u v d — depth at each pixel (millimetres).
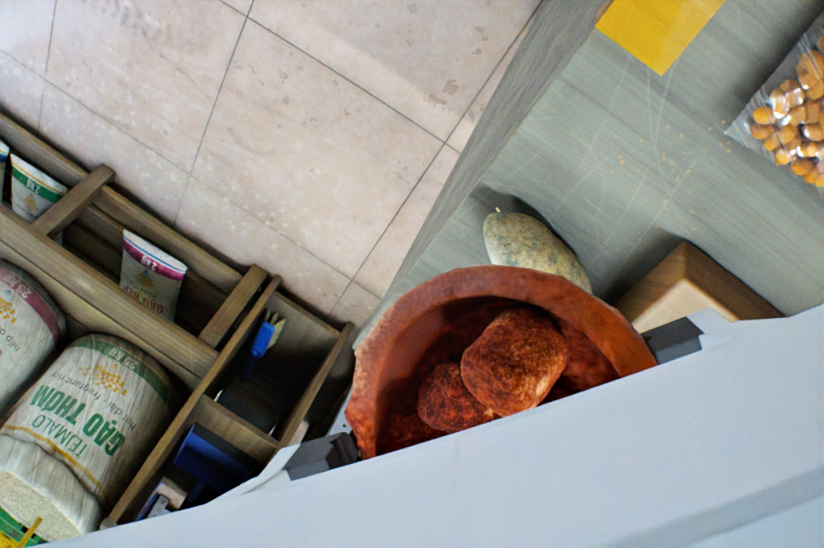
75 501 1282
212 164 1554
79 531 1298
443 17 1163
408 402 140
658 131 379
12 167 1658
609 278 454
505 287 116
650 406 71
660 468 58
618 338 108
